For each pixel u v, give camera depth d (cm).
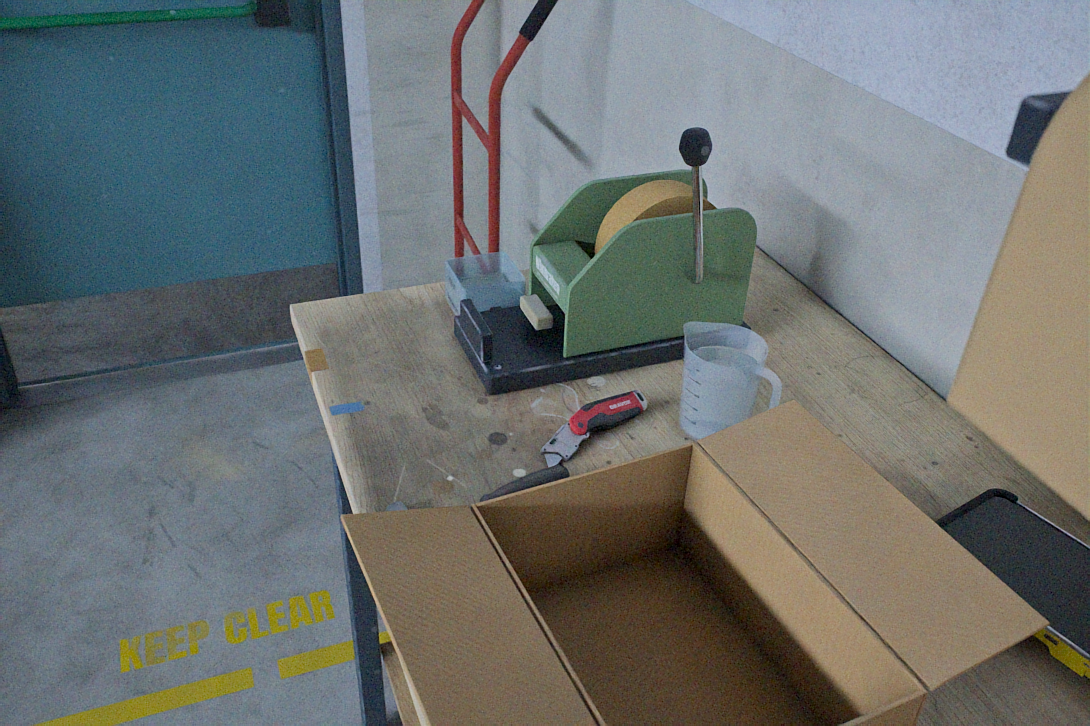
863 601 72.5
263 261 269.6
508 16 241.7
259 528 222.8
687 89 164.9
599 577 90.9
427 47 244.6
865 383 120.9
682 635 85.5
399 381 117.3
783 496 81.8
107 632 196.1
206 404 261.9
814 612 76.0
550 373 116.8
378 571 70.0
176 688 185.5
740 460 85.7
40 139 232.1
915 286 120.6
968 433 112.9
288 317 281.5
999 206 105.9
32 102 227.2
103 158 239.6
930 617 70.7
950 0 107.4
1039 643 86.8
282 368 277.7
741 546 84.0
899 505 79.5
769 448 86.5
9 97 224.9
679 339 122.2
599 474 84.6
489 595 70.9
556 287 116.1
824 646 75.7
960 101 108.6
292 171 259.1
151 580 208.2
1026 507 96.8
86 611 200.4
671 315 120.3
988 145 106.0
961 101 108.5
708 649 84.3
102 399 261.9
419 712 79.5
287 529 222.9
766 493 82.2
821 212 135.9
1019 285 42.5
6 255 243.3
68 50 224.3
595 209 122.7
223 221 259.3
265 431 253.0
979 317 44.9
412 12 238.6
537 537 85.3
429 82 249.6
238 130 248.2
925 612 71.1
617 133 194.0
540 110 232.1
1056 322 40.9
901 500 80.0
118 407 259.2
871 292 128.7
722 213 114.7
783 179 143.1
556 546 87.0
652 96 177.3
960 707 80.7
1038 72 98.3
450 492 100.7
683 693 80.3
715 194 162.2
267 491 233.5
